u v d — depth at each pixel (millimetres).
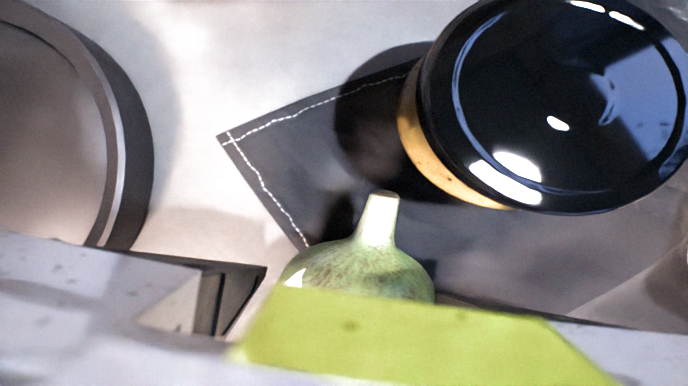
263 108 137
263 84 137
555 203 87
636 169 89
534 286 135
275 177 137
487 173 87
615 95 88
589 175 88
